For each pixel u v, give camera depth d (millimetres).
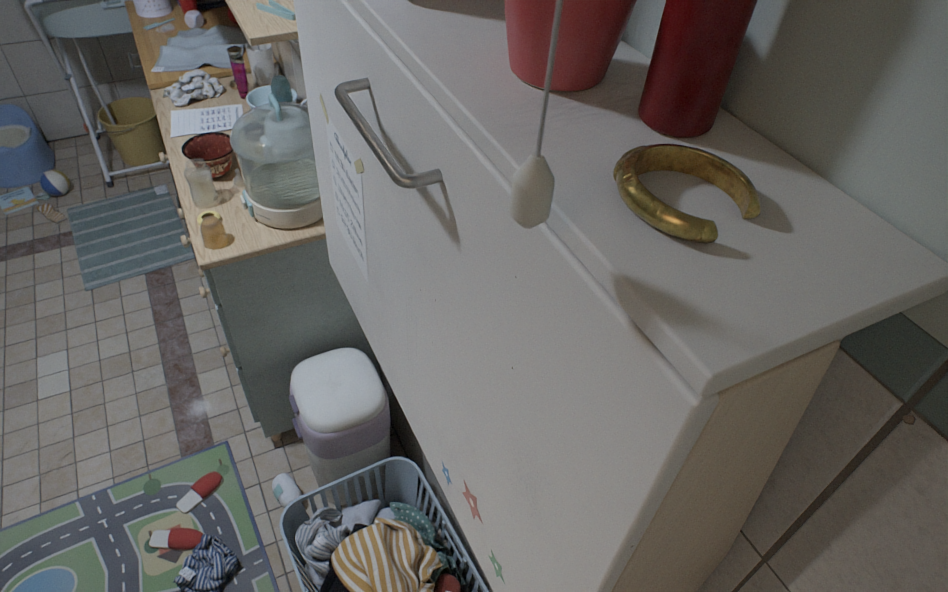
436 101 523
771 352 316
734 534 583
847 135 406
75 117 3272
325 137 932
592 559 491
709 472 407
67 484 1972
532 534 602
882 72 376
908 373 415
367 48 635
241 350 1734
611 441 410
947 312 381
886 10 364
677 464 366
